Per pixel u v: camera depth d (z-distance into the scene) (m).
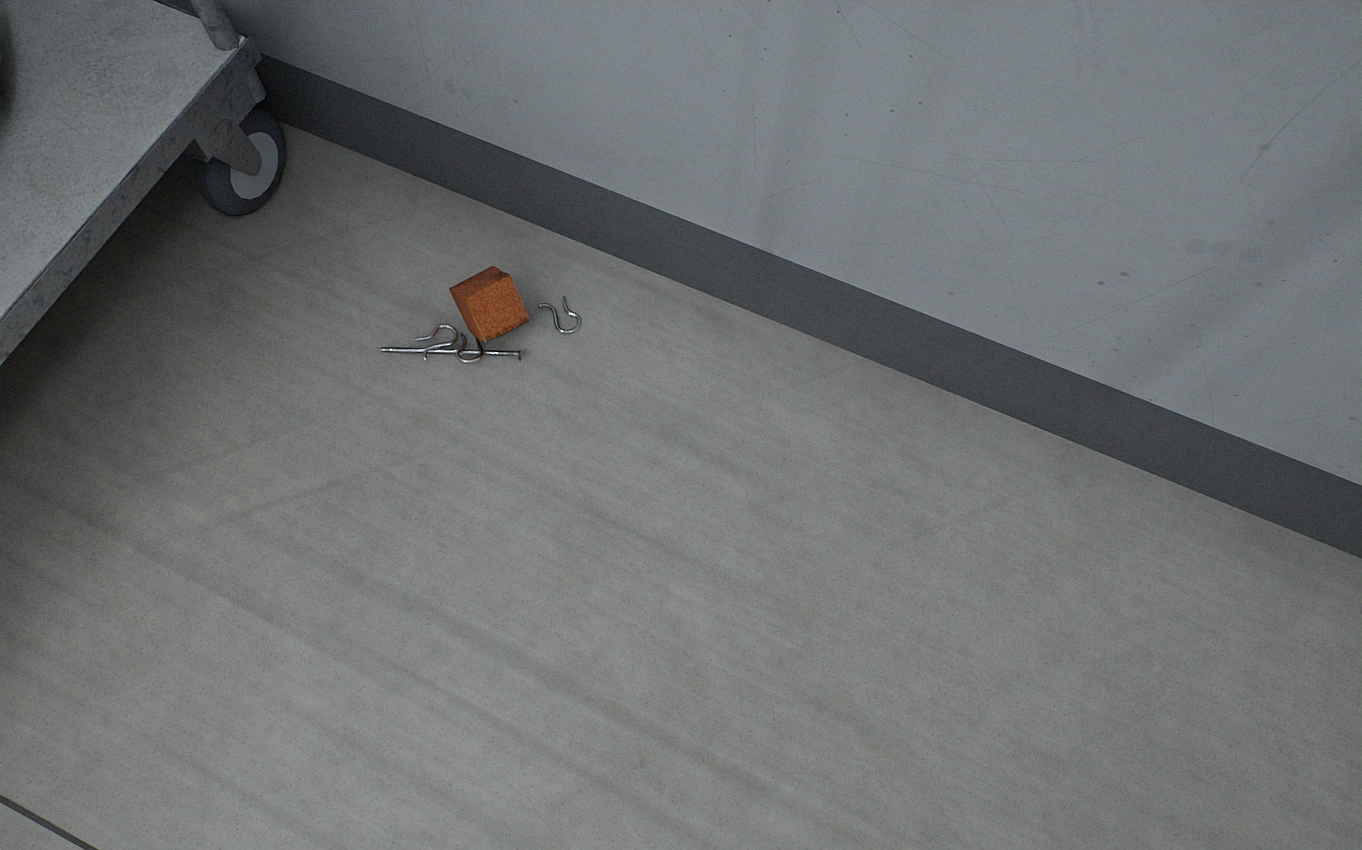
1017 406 0.941
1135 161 0.621
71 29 0.855
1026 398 0.922
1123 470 0.942
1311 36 0.502
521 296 1.006
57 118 0.813
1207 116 0.569
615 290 1.012
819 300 0.930
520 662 0.847
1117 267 0.713
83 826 0.781
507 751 0.815
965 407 0.966
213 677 0.833
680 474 0.926
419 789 0.800
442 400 0.952
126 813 0.786
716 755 0.818
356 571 0.877
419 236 1.034
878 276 0.853
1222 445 0.850
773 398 0.964
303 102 1.033
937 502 0.922
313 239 1.028
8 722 0.813
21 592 0.859
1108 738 0.834
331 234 1.032
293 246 1.024
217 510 0.897
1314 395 0.741
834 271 0.876
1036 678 0.854
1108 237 0.690
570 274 1.019
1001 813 0.806
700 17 0.676
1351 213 0.585
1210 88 0.553
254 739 0.813
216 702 0.825
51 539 0.881
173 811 0.787
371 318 0.989
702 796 0.804
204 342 0.972
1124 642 0.870
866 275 0.860
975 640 0.867
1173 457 0.900
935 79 0.634
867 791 0.810
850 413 0.960
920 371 0.963
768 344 0.990
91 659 0.837
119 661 0.837
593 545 0.894
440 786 0.802
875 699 0.842
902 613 0.875
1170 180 0.622
